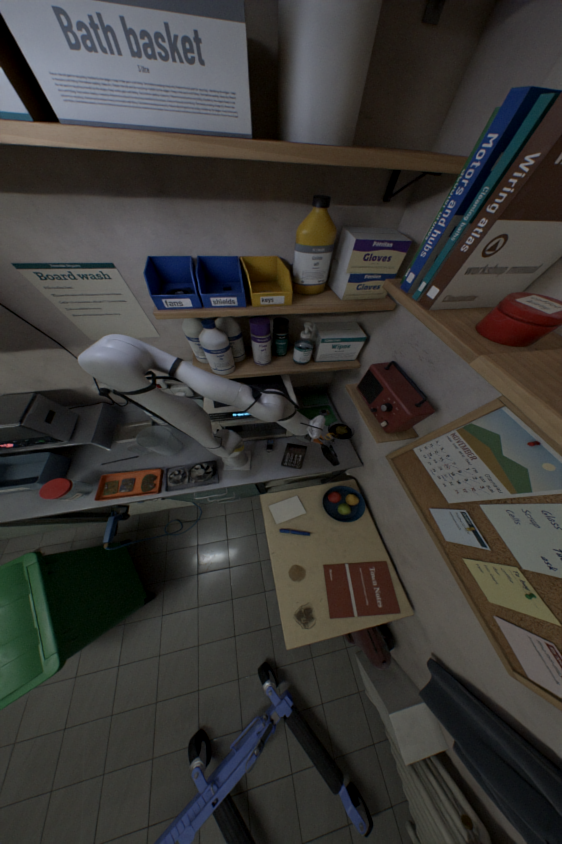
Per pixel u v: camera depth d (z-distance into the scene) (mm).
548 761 444
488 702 584
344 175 460
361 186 481
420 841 818
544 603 396
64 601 845
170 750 1006
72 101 261
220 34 237
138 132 275
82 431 913
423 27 326
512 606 453
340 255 546
